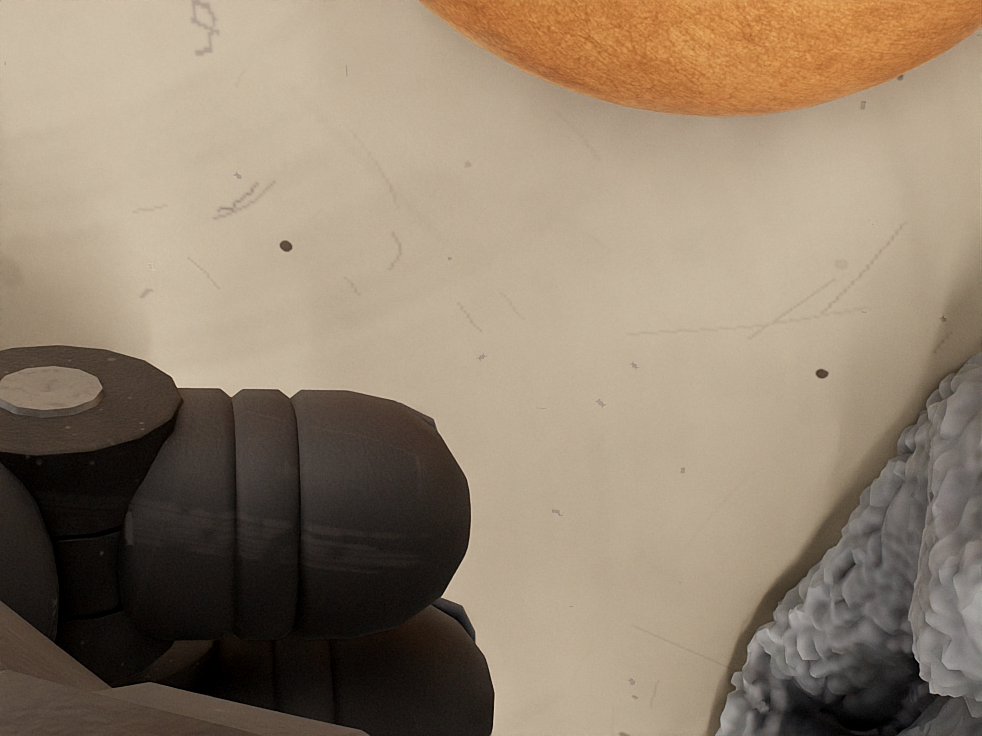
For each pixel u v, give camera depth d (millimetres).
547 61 161
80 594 93
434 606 127
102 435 92
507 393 234
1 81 212
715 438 233
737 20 151
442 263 220
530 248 216
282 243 223
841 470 233
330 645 115
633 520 247
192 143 214
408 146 208
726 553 249
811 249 208
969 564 166
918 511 210
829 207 203
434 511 100
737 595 255
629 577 256
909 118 192
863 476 233
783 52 153
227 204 220
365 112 206
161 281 231
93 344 243
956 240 202
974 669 171
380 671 113
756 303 215
